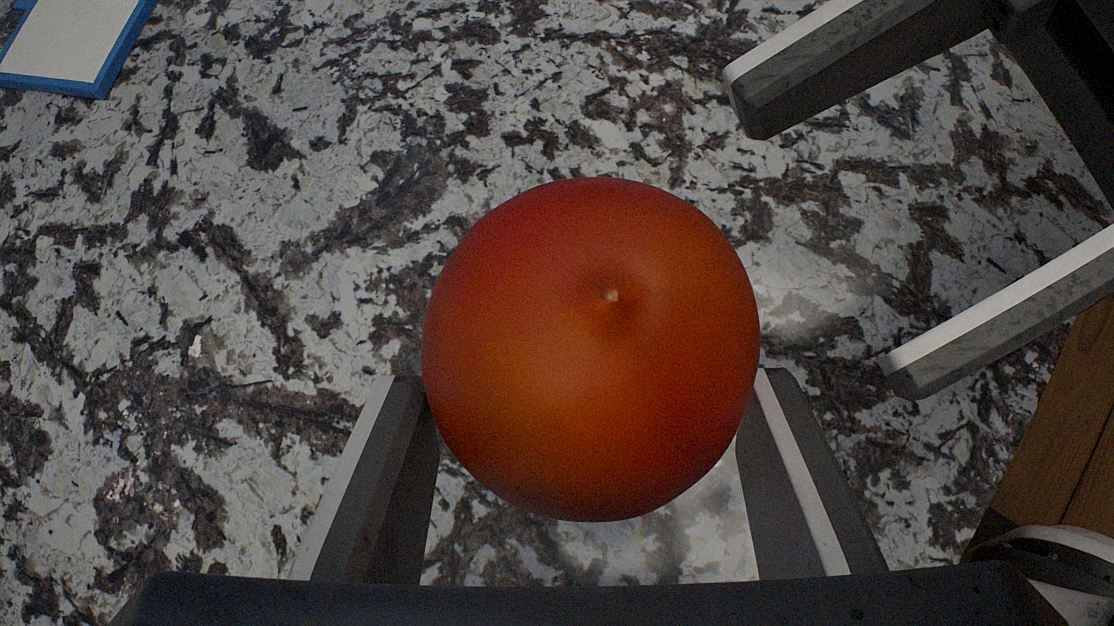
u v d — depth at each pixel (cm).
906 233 28.6
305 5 35.0
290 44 34.2
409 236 30.3
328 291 29.8
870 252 28.5
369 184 31.3
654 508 11.5
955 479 25.4
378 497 10.3
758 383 12.7
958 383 26.5
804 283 28.3
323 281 30.0
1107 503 94.0
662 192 11.1
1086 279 10.1
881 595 6.8
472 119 31.9
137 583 26.5
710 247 10.4
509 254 10.1
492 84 32.4
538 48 32.8
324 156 31.9
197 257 30.9
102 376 29.5
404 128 32.0
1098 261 10.0
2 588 26.7
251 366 29.1
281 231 30.9
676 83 31.7
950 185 29.1
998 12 12.2
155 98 34.0
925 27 12.4
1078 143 13.7
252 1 35.5
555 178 30.6
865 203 29.2
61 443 28.7
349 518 9.8
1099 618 29.1
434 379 11.2
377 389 13.0
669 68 31.9
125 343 29.9
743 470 13.5
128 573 26.7
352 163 31.7
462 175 31.0
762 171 30.0
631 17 33.0
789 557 10.2
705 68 31.8
